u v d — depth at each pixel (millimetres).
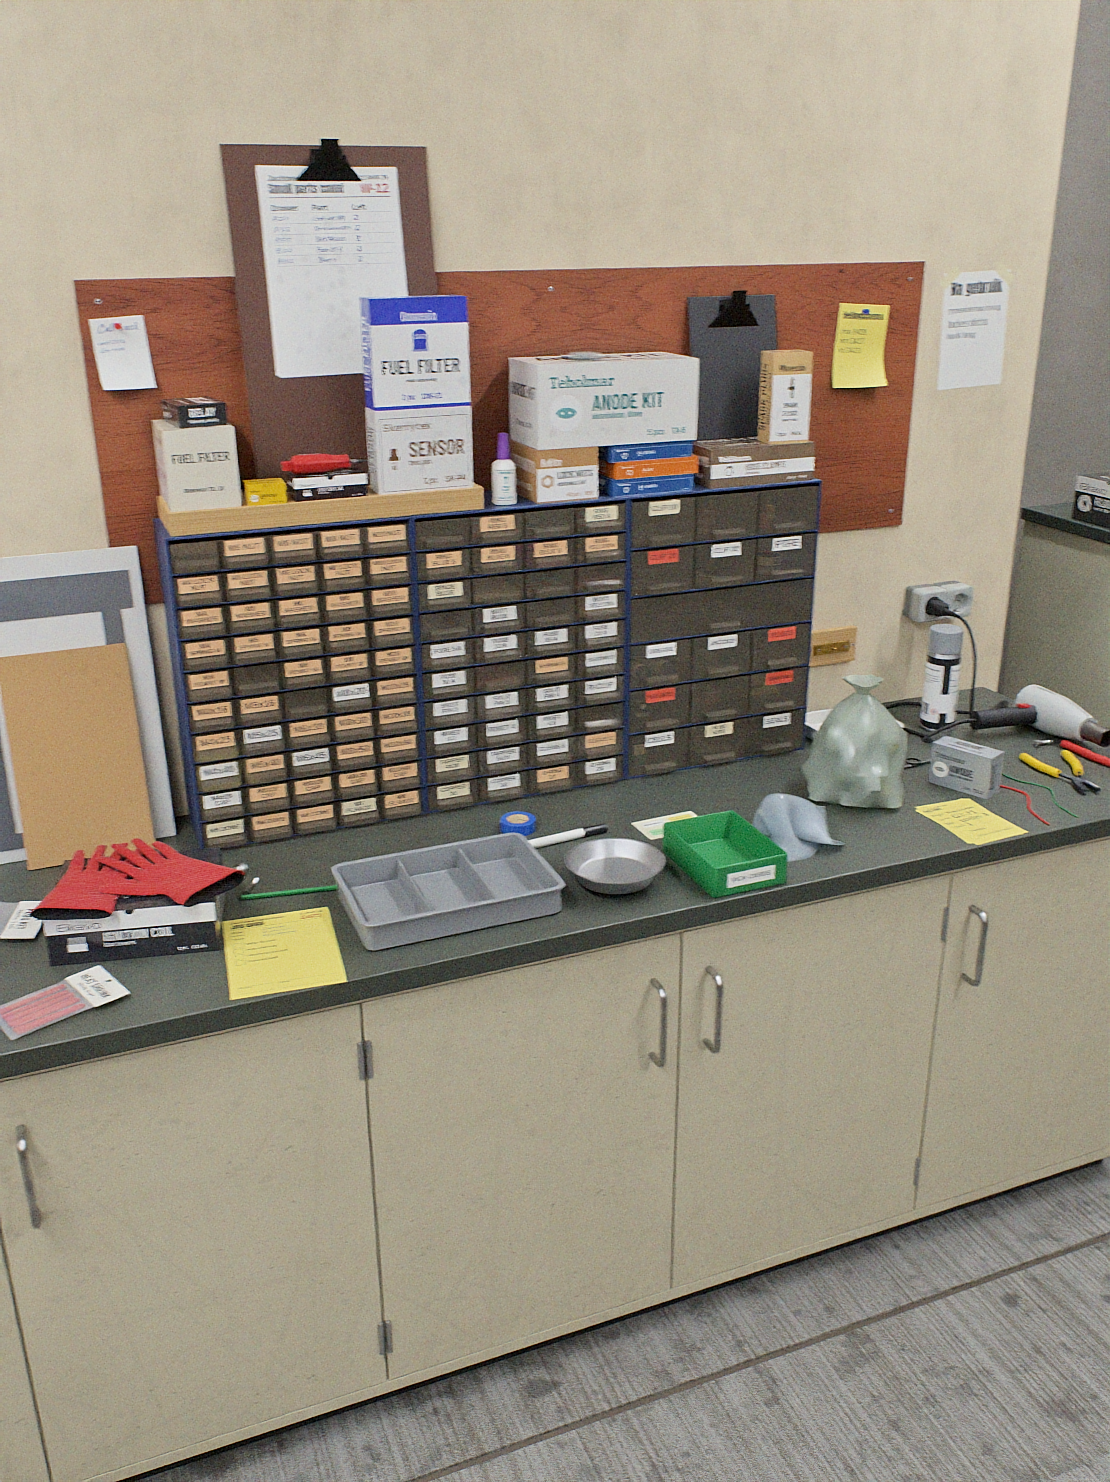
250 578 1965
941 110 2312
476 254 2090
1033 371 2573
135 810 2074
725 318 2259
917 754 2440
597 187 2127
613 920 1871
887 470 2511
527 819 2152
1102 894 2277
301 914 1892
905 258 2383
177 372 1972
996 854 2104
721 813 2090
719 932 1979
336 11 1898
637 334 2228
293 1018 1751
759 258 2275
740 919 1989
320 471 1975
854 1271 2355
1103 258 3924
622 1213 2098
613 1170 2060
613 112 2097
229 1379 1912
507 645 2163
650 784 2320
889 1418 2066
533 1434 2044
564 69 2046
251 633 2132
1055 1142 2459
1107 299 3979
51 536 1991
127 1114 1705
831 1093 2187
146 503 2018
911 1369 2154
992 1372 2147
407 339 1949
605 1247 2109
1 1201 1678
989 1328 2232
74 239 1869
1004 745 2479
